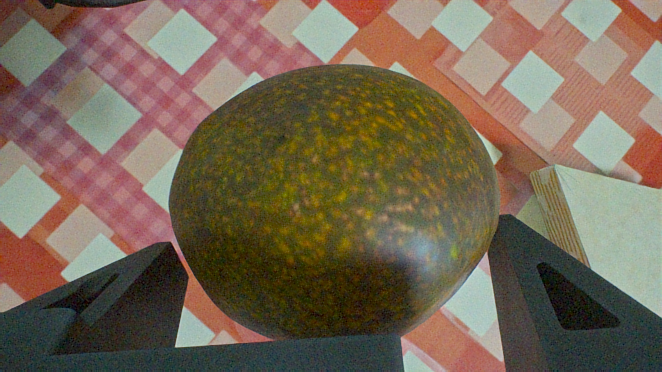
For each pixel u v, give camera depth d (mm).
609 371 93
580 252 295
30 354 80
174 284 131
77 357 79
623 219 293
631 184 298
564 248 311
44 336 83
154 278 120
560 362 95
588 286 107
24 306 102
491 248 132
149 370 76
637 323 99
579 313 111
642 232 293
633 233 292
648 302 289
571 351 97
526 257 115
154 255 123
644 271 290
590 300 106
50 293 107
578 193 295
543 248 116
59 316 85
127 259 122
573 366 94
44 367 78
